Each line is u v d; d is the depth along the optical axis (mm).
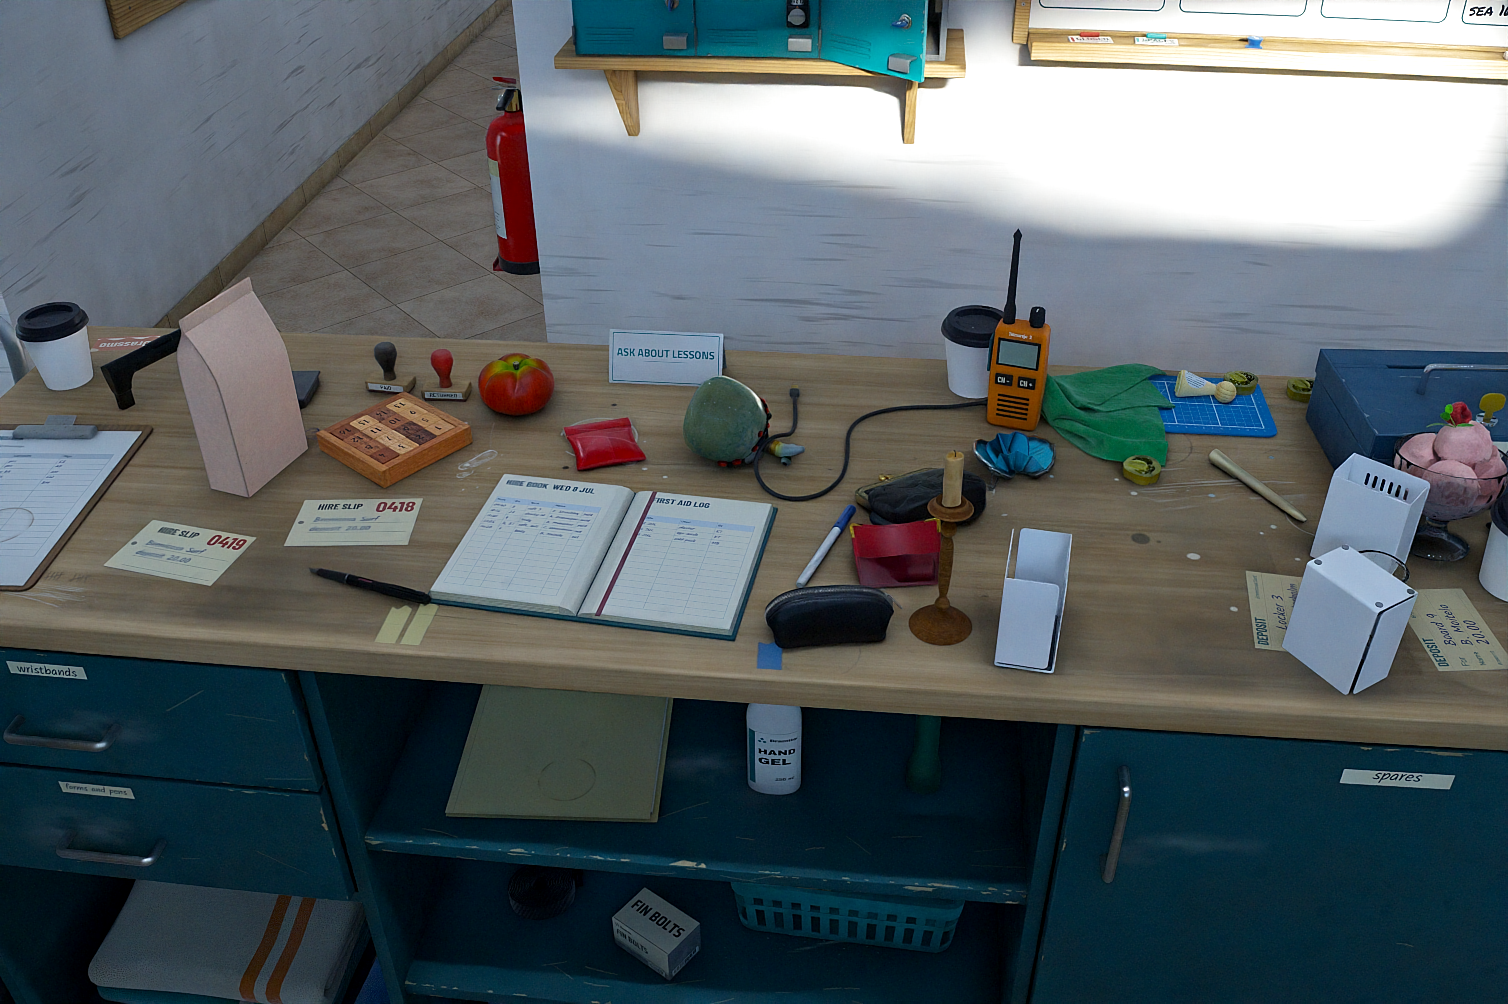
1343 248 2918
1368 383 1454
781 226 3044
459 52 6060
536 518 1400
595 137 2973
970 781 1514
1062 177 2904
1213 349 3093
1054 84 2792
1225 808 1244
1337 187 2843
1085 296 3055
